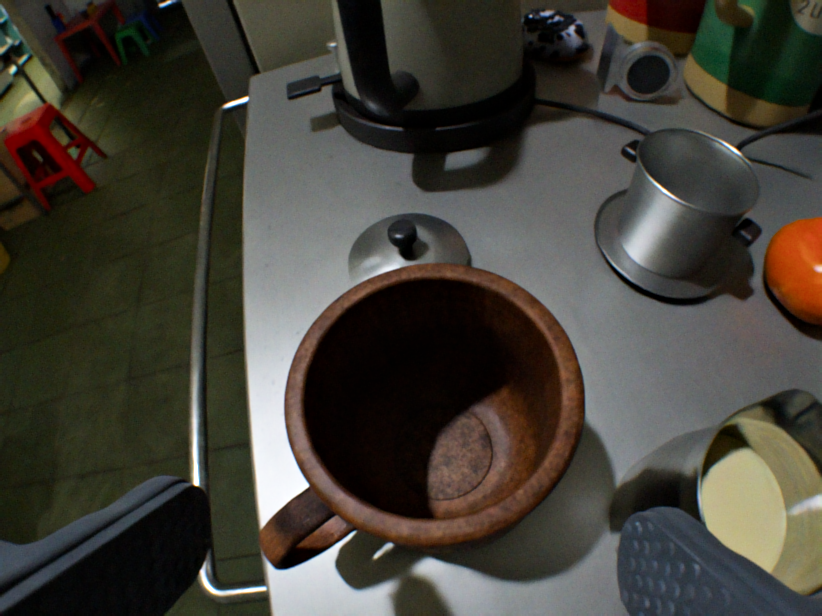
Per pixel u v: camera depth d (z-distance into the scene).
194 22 0.412
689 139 0.210
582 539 0.169
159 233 1.614
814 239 0.183
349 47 0.208
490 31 0.256
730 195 0.207
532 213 0.272
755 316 0.211
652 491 0.134
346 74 0.308
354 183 0.309
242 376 1.214
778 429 0.122
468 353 0.188
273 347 0.244
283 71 0.433
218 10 0.409
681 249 0.204
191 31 2.999
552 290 0.240
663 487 0.128
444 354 0.194
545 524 0.176
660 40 0.359
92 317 1.427
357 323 0.141
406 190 0.298
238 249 1.491
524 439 0.180
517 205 0.278
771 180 0.265
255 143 0.359
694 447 0.124
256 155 0.349
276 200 0.312
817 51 0.224
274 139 0.358
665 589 0.063
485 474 0.180
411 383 0.202
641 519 0.077
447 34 0.249
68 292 1.524
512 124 0.314
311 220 0.295
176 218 1.646
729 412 0.187
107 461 1.113
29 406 1.255
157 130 2.105
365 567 0.176
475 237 0.267
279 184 0.322
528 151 0.306
